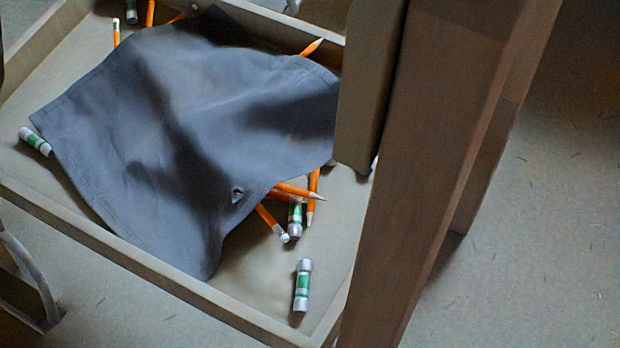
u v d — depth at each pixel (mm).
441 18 221
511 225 1016
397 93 257
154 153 700
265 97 680
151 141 713
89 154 713
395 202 307
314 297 636
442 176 279
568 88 1148
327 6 1251
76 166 703
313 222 676
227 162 666
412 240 322
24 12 1268
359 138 284
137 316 952
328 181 700
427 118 259
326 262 654
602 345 915
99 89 755
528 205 1032
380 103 264
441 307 952
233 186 648
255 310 582
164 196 690
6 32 1242
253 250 662
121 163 707
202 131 679
